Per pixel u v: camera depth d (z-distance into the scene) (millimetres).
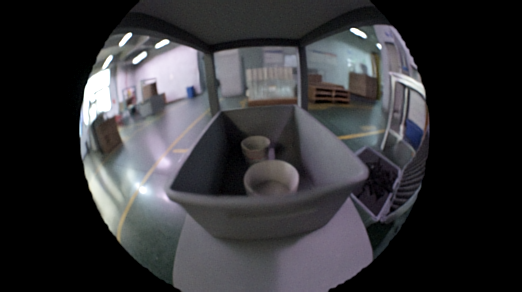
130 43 2276
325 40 4716
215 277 98
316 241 169
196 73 5522
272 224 160
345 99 2387
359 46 4475
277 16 225
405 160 478
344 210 219
